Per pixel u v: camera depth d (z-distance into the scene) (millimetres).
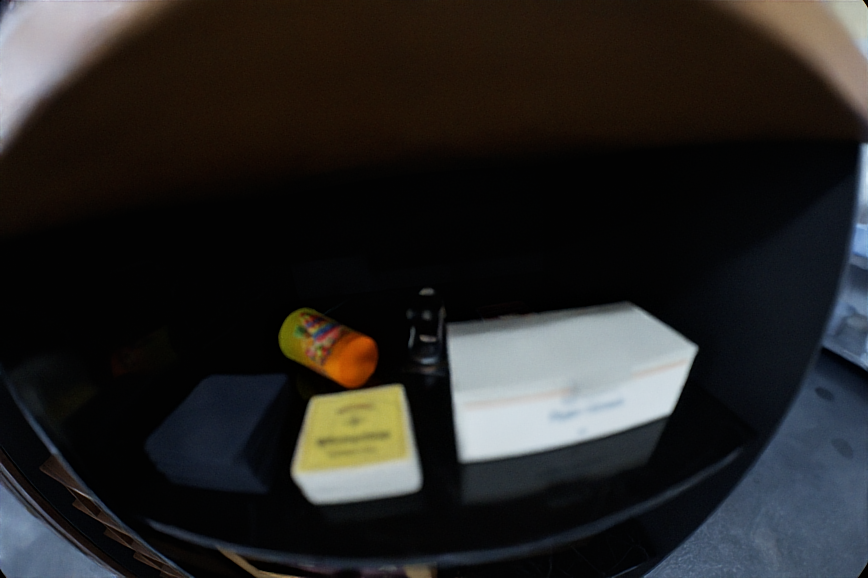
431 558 135
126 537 235
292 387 327
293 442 239
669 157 244
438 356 343
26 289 90
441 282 675
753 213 155
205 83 55
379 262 649
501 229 641
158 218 247
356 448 191
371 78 84
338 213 605
